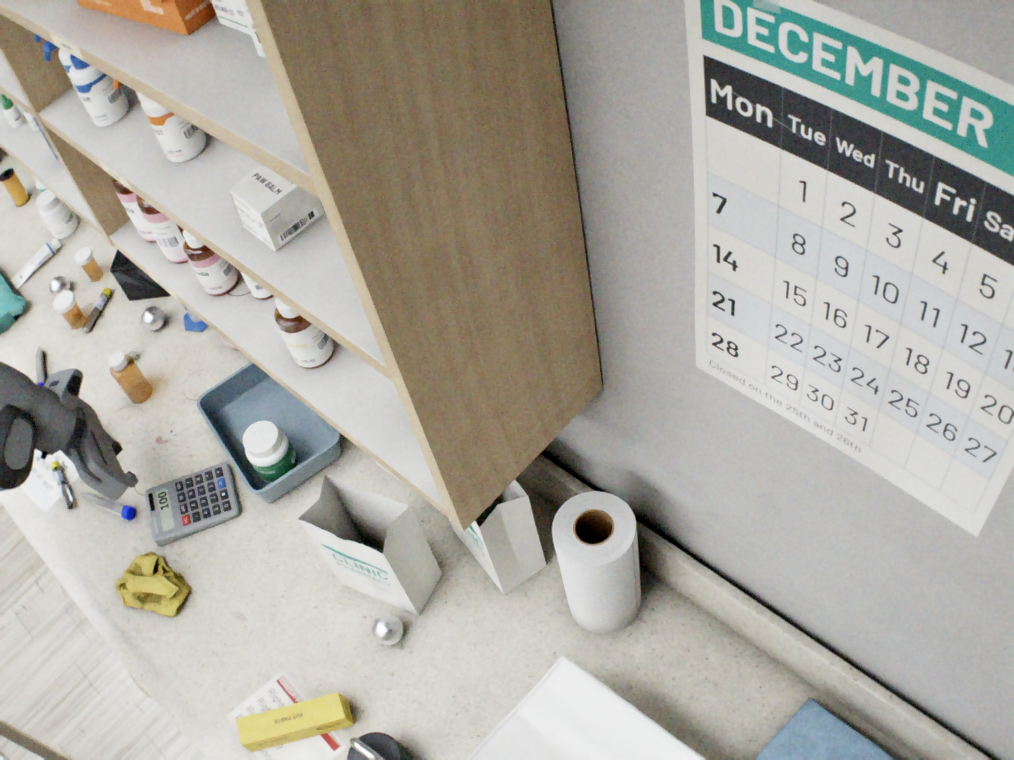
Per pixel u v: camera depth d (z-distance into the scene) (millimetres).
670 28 614
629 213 805
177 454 1541
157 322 1683
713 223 730
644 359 962
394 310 727
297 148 643
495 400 906
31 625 2430
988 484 686
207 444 1543
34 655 2375
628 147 742
